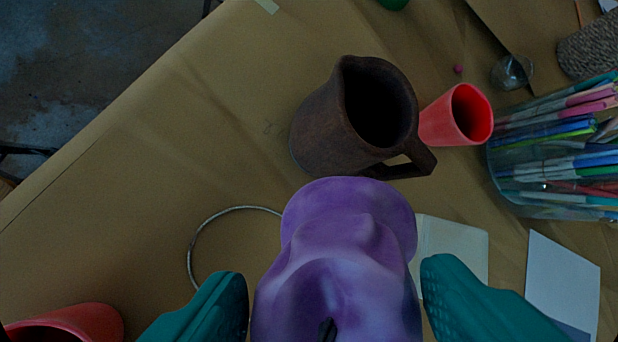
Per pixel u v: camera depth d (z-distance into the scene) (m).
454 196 0.498
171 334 0.060
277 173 0.381
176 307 0.306
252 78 0.394
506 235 0.531
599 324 0.590
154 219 0.315
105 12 1.149
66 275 0.277
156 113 0.337
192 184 0.337
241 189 0.358
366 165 0.287
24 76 1.004
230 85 0.380
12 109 0.973
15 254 0.265
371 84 0.299
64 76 1.051
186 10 1.282
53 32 1.065
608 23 0.626
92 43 1.109
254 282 0.342
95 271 0.286
